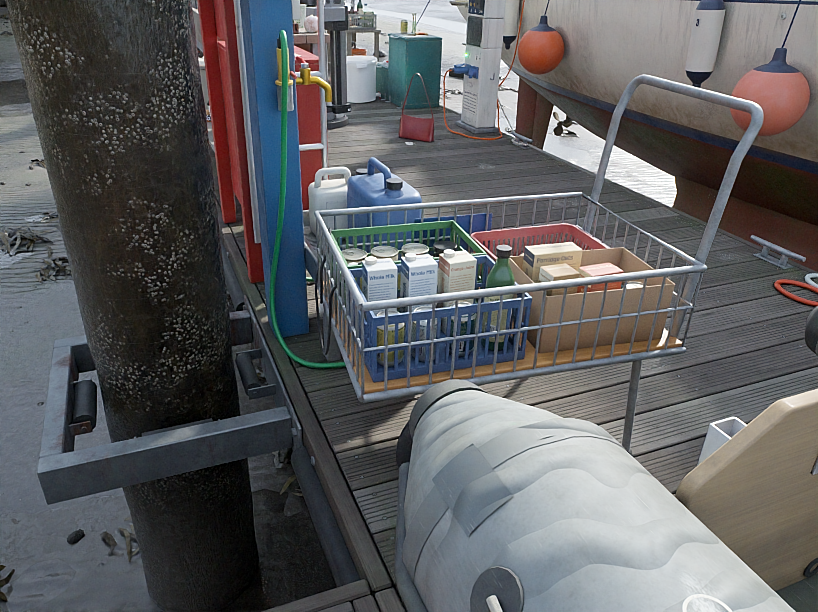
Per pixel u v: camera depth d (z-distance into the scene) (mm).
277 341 2228
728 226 4445
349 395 1960
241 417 1915
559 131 7148
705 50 3399
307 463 1783
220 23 2665
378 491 1606
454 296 1314
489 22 4727
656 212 3510
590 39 4451
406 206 1794
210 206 1819
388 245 1809
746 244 3135
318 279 1828
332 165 4169
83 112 1512
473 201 1845
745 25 3292
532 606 650
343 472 1672
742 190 4120
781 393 2023
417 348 1386
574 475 752
